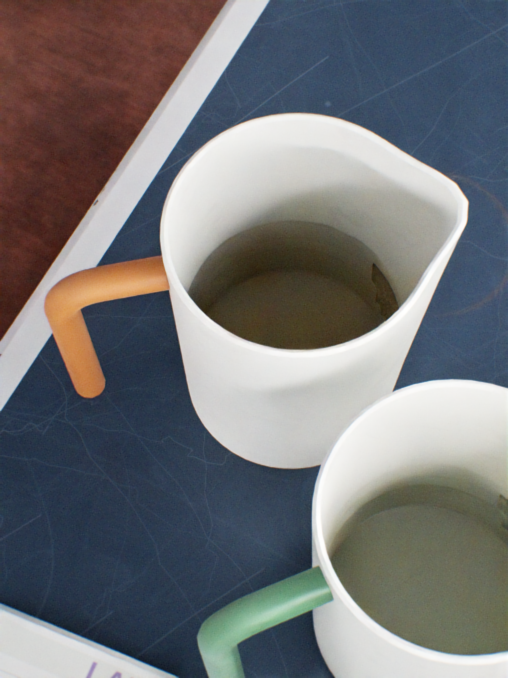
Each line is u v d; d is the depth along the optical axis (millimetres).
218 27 765
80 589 662
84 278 576
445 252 570
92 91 1746
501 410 561
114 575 665
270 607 531
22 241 1678
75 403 693
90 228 725
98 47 1766
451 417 576
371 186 614
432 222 603
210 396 635
